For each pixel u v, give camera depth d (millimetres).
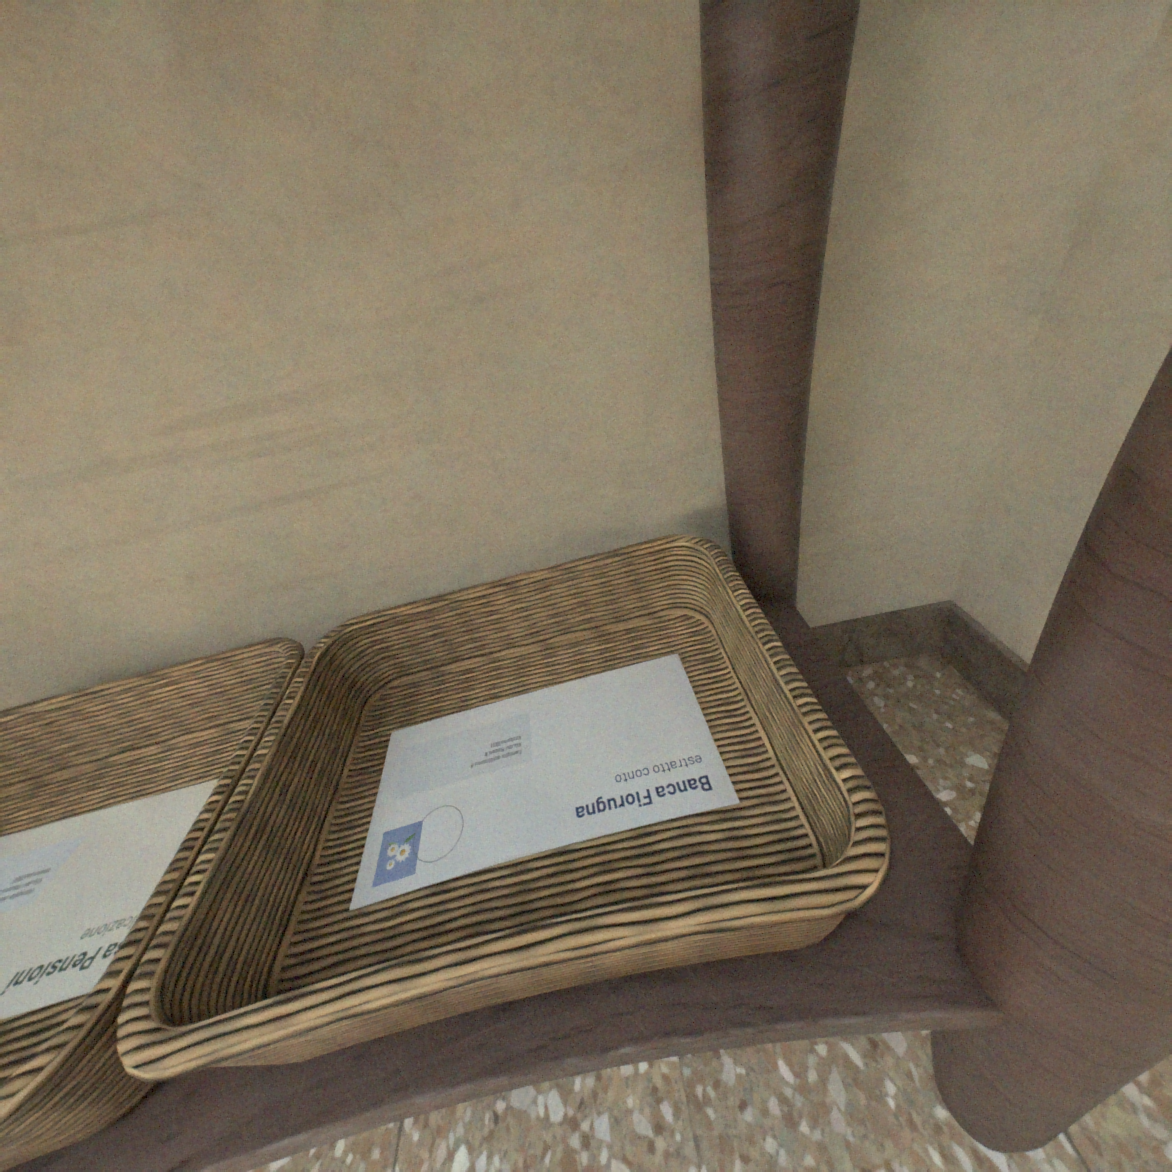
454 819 319
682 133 291
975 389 393
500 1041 245
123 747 445
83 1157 266
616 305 335
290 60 267
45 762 446
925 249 336
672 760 311
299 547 425
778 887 195
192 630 468
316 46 265
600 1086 376
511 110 280
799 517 364
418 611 392
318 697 369
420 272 316
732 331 285
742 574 398
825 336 359
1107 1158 325
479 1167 368
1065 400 366
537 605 399
